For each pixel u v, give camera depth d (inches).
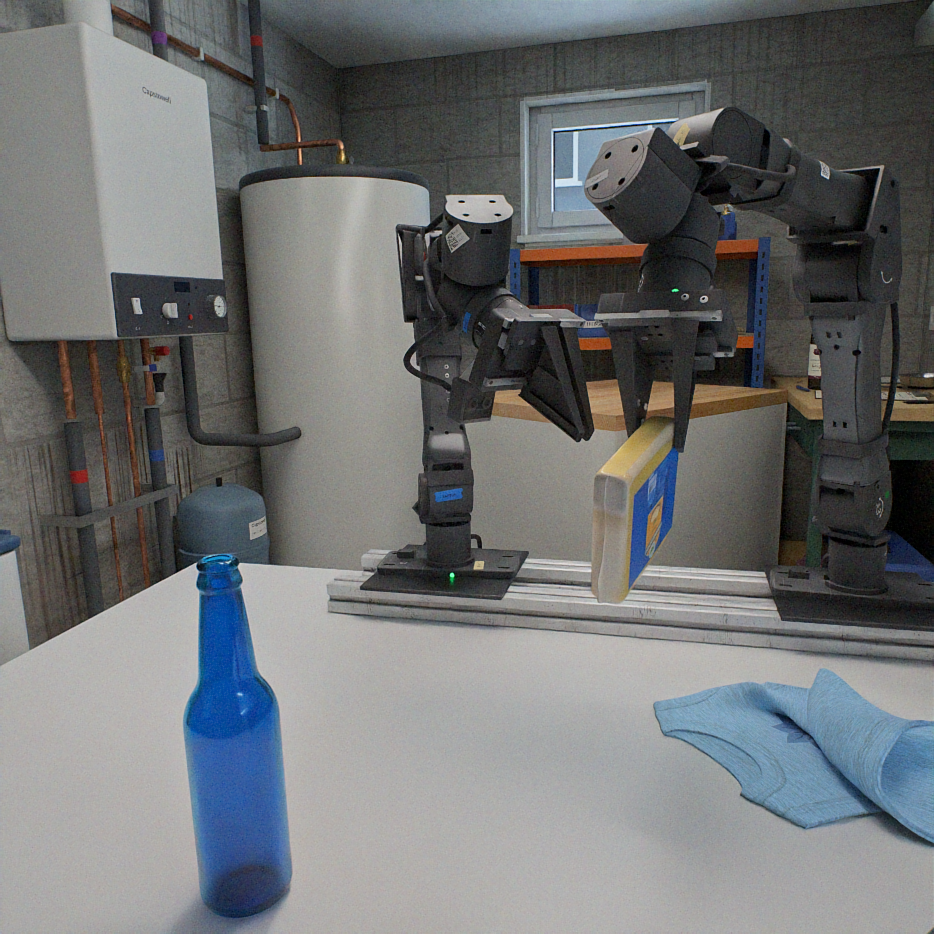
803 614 33.97
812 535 84.97
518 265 111.37
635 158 22.90
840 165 110.98
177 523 89.93
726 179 24.86
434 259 29.12
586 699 30.65
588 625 36.80
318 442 93.21
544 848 22.16
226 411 99.93
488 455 84.96
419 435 98.45
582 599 37.00
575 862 21.57
